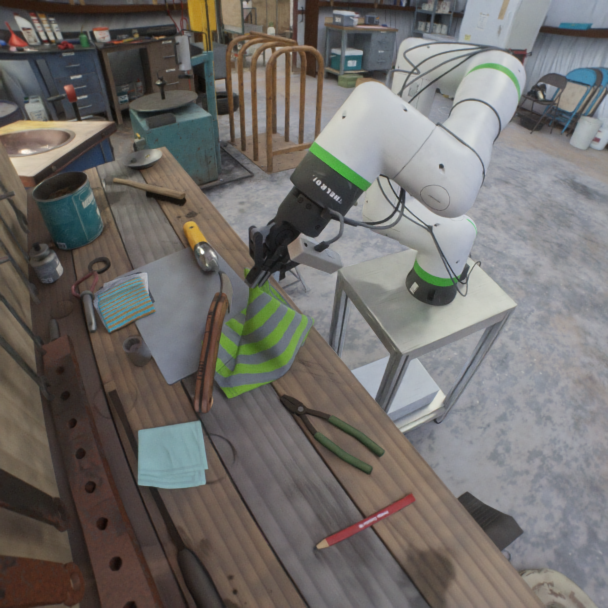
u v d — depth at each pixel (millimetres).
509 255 2491
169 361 711
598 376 1792
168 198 1093
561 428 1582
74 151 1384
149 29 3762
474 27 4263
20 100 3821
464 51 673
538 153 4016
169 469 565
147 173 1240
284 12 9177
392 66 5828
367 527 523
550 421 1610
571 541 1235
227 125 3892
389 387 1041
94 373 685
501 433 1575
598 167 3960
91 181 1210
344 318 1258
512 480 1418
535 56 4840
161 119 2369
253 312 643
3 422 447
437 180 479
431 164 471
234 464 586
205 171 2840
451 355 1877
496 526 1135
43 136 1568
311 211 533
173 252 941
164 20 4077
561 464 1456
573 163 3946
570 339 1974
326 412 658
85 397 630
